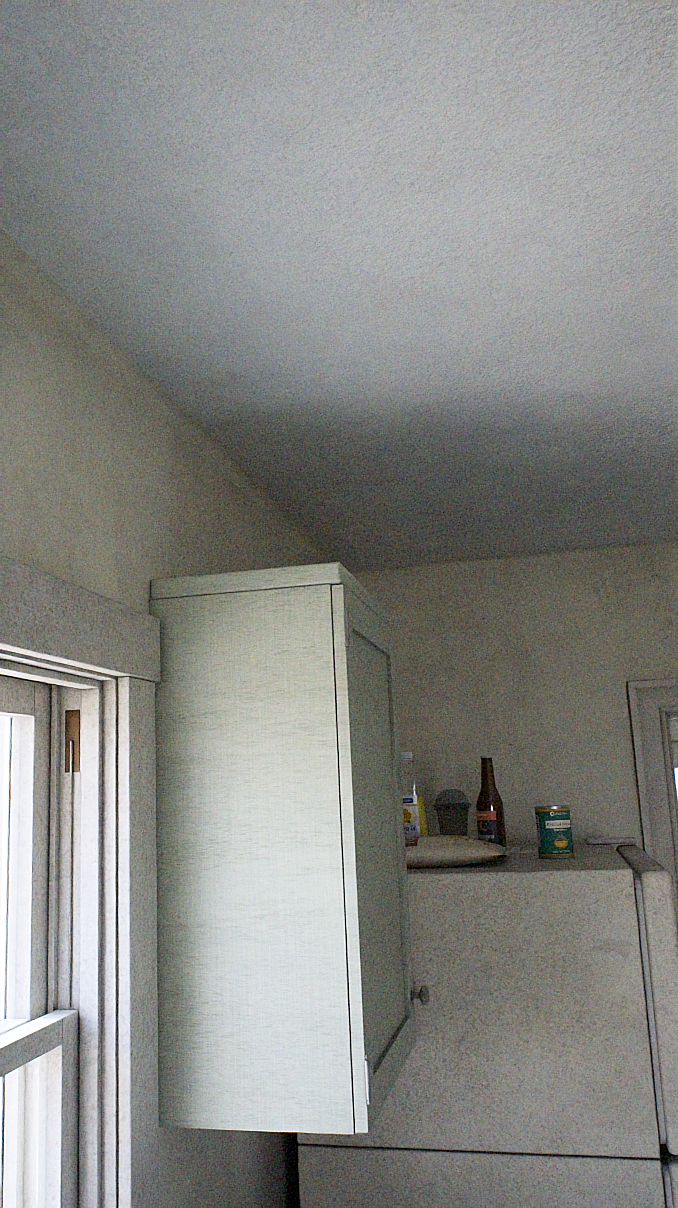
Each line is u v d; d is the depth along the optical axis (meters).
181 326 1.383
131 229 1.140
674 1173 1.673
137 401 1.550
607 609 2.821
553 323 1.421
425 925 1.842
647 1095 1.703
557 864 1.935
